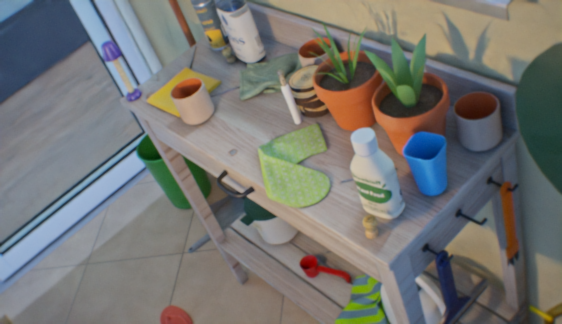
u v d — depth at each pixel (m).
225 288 2.213
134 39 2.480
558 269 1.448
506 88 1.164
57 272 2.519
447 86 1.277
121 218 2.633
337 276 1.831
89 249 2.558
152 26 2.362
